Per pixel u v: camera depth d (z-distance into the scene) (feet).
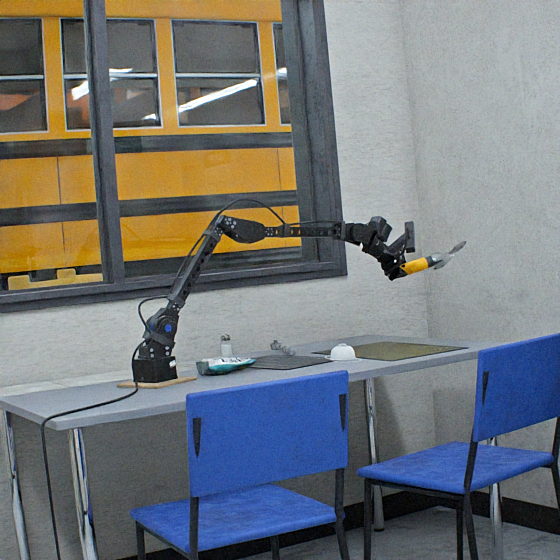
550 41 10.703
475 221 12.107
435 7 12.280
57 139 18.072
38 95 18.309
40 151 17.855
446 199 12.525
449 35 12.124
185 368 10.544
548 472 11.398
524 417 8.538
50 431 10.485
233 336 11.624
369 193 12.615
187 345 11.324
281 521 7.756
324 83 12.229
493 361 8.148
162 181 19.181
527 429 11.652
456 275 12.508
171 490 11.210
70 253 18.227
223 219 9.785
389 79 12.790
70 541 10.580
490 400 8.200
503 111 11.482
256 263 20.197
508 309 11.761
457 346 10.470
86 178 18.385
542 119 10.963
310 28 12.236
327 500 12.288
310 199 12.568
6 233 17.605
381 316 12.705
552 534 11.362
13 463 9.906
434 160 12.643
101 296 10.755
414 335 12.977
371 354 10.382
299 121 12.661
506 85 11.387
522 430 11.727
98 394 9.094
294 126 12.771
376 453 12.224
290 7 12.569
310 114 12.433
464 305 12.432
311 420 7.520
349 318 12.454
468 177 12.132
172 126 19.279
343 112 12.418
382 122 12.726
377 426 12.675
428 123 12.663
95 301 10.719
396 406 12.829
